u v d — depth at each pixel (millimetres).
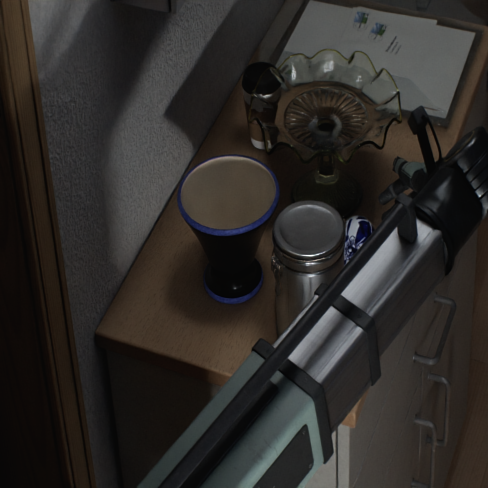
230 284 1907
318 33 2352
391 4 2473
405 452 2214
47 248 1687
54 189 1709
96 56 1761
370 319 1392
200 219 1903
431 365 2316
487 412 2920
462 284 2496
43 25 1611
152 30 1919
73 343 1797
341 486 1852
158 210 2049
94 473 1975
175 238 2013
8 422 1848
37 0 1586
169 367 1857
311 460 1376
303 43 2334
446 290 2338
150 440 1973
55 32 1643
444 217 1467
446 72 2249
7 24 1498
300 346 1391
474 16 2932
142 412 1948
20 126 1565
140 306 1917
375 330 1398
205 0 2092
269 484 1329
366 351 1403
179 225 2033
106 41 1782
